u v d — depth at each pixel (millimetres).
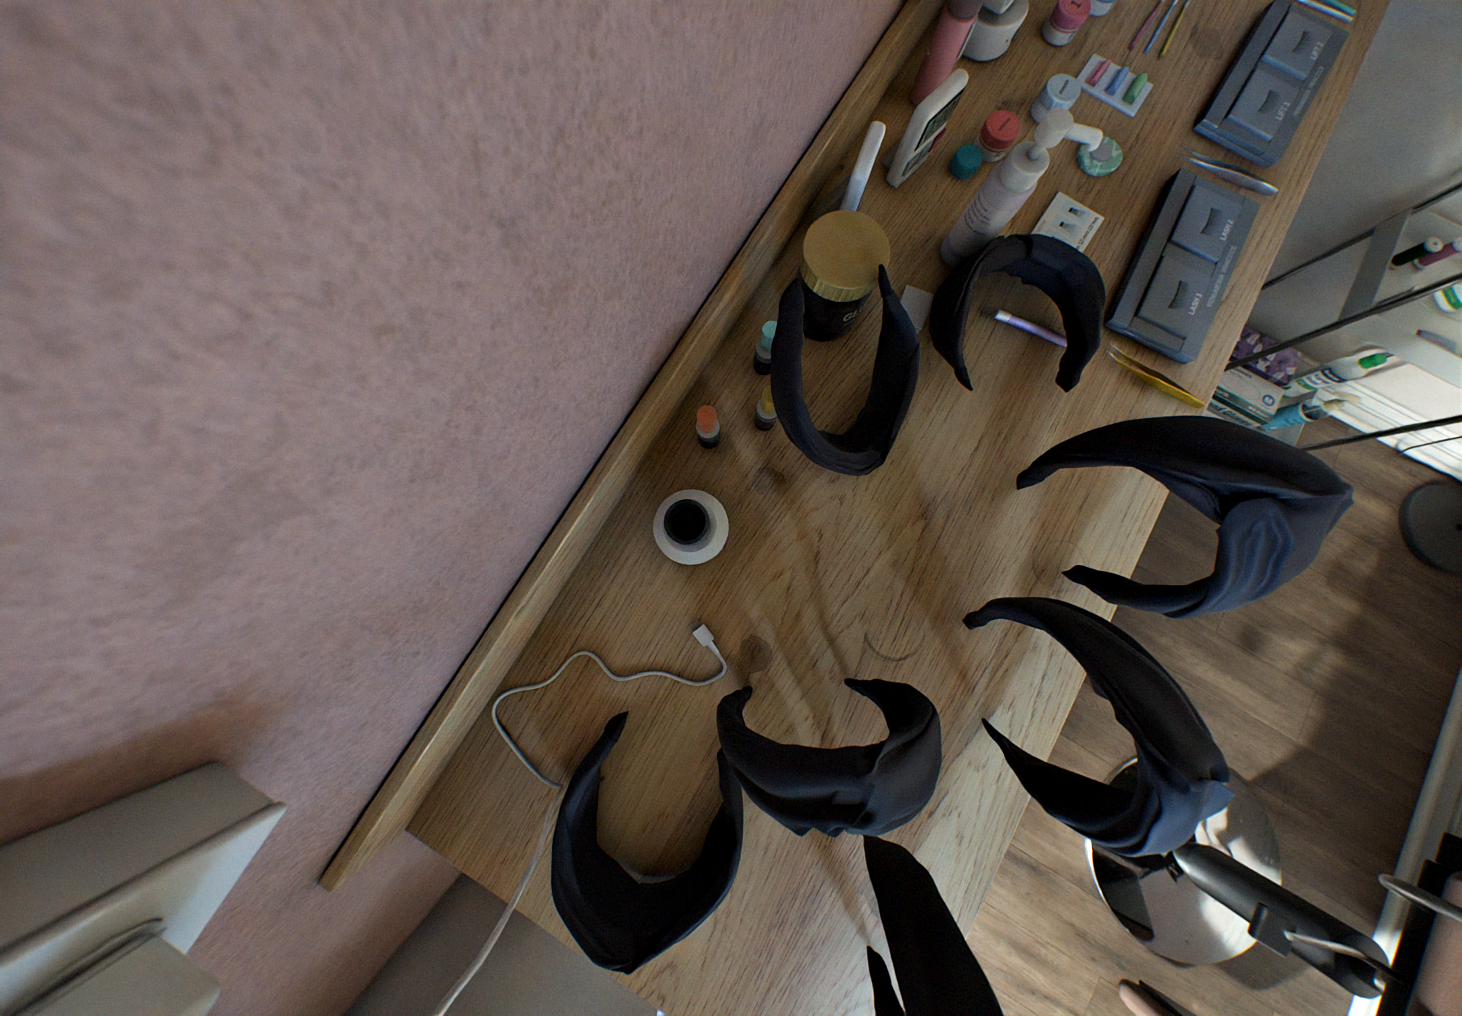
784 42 223
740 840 281
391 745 253
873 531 353
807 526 353
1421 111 735
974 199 337
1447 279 676
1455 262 816
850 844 318
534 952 718
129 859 110
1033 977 1005
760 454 362
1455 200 797
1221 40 430
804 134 319
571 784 287
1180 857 994
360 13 80
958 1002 187
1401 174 804
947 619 343
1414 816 1062
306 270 94
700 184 224
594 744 311
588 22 121
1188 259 379
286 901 240
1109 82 416
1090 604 346
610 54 133
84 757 107
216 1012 237
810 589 345
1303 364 1113
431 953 637
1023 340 379
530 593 286
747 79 210
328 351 107
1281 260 1004
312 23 76
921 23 397
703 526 298
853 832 178
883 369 334
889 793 173
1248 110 400
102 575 91
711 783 323
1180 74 423
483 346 151
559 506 284
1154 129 413
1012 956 1011
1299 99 406
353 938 392
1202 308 372
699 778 324
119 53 61
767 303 383
